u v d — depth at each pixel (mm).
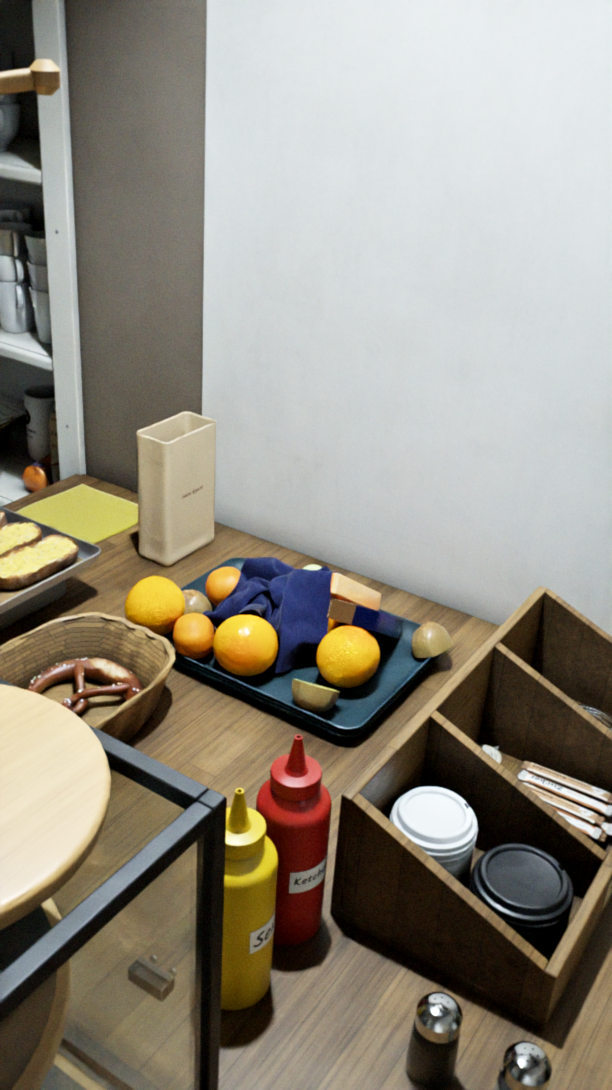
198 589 1471
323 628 1306
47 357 1795
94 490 1786
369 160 1317
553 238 1220
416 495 1463
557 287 1238
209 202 1482
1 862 534
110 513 1710
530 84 1171
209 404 1623
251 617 1275
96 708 1229
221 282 1522
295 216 1409
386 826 895
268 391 1547
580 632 1247
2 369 2343
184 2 1391
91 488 1792
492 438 1362
